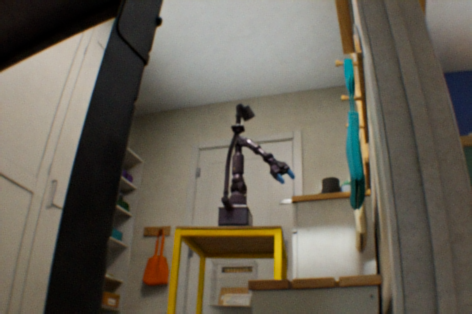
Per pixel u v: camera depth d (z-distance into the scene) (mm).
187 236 2124
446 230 556
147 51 376
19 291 1804
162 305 3154
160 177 3744
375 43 766
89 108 296
